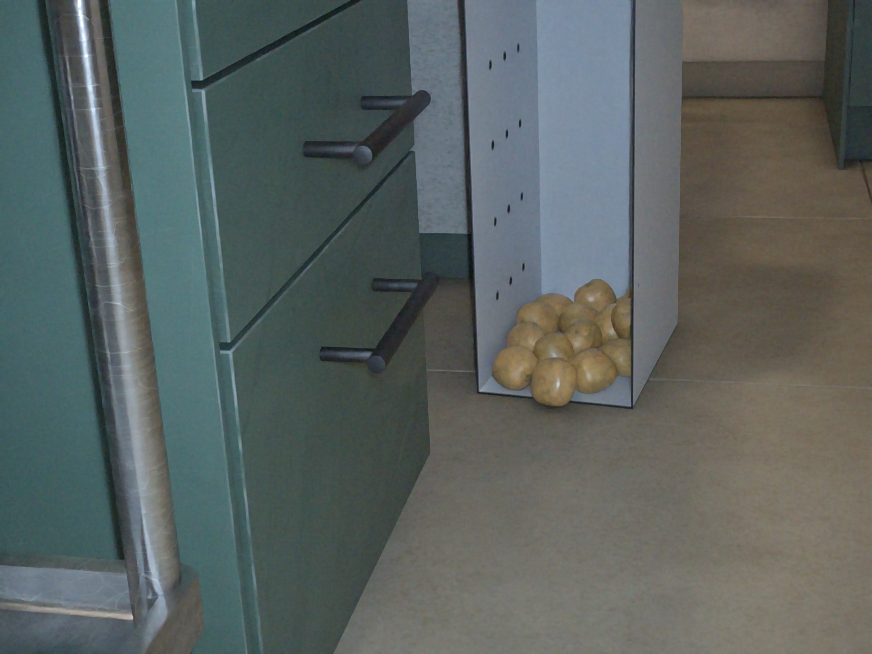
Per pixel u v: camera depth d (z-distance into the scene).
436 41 1.677
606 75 1.523
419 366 1.117
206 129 0.659
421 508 1.211
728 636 1.009
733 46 2.699
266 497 0.759
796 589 1.063
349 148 0.796
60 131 0.664
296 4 0.782
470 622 1.040
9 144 0.672
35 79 0.657
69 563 0.668
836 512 1.172
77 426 0.722
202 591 0.743
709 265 1.787
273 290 0.759
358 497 0.947
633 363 1.369
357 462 0.942
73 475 0.734
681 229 1.937
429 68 1.691
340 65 0.871
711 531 1.151
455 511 1.203
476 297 1.404
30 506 0.747
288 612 0.804
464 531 1.169
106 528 0.742
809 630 1.011
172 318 0.688
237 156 0.698
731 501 1.198
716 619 1.030
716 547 1.127
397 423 1.050
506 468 1.275
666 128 1.435
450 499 1.224
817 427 1.327
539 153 1.580
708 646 0.998
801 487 1.216
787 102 2.670
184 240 0.671
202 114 0.656
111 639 0.644
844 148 2.181
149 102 0.650
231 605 0.743
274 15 0.746
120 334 0.591
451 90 1.695
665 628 1.022
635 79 1.271
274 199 0.756
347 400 0.912
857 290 1.676
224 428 0.707
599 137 1.550
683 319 1.611
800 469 1.248
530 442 1.324
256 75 0.721
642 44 1.288
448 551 1.140
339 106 0.872
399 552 1.142
